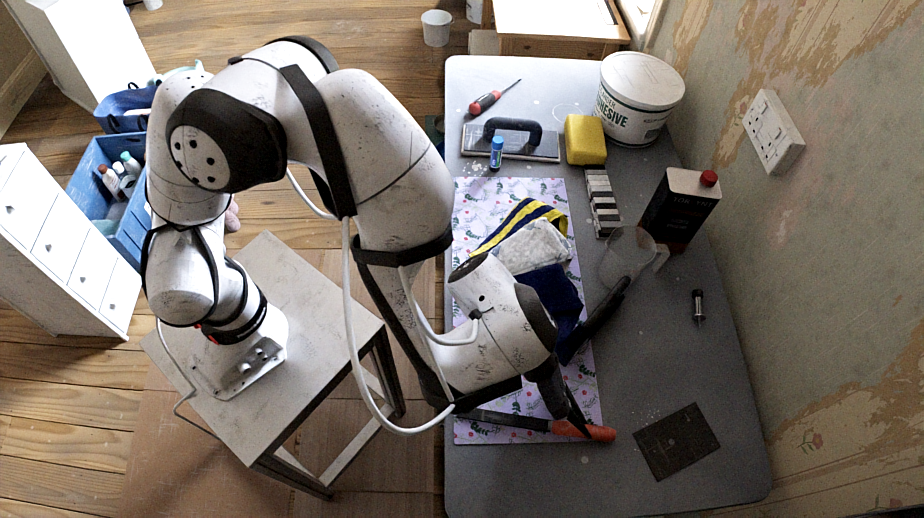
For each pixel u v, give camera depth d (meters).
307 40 0.496
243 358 0.886
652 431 0.823
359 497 1.454
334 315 1.011
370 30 2.761
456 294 0.648
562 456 0.803
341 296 1.034
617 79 1.097
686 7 1.139
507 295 0.592
